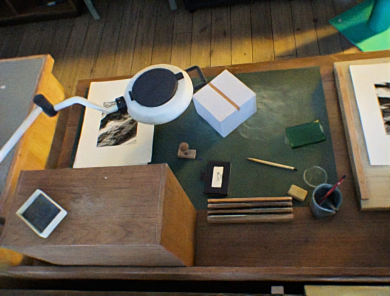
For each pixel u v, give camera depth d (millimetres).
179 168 1182
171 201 809
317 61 1284
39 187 820
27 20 2892
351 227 994
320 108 1190
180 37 2522
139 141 1242
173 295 987
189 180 1154
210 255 1029
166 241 750
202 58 2391
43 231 740
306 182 1078
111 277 1031
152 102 937
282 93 1246
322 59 1284
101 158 1238
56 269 981
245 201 1059
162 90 949
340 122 1152
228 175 1119
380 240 964
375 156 1041
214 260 1021
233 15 2528
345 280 928
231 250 1025
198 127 1244
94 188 792
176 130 1255
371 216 998
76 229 753
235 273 889
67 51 2673
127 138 1258
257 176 1117
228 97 1156
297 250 992
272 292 648
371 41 2184
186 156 1180
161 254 793
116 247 740
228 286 1247
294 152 1132
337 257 964
